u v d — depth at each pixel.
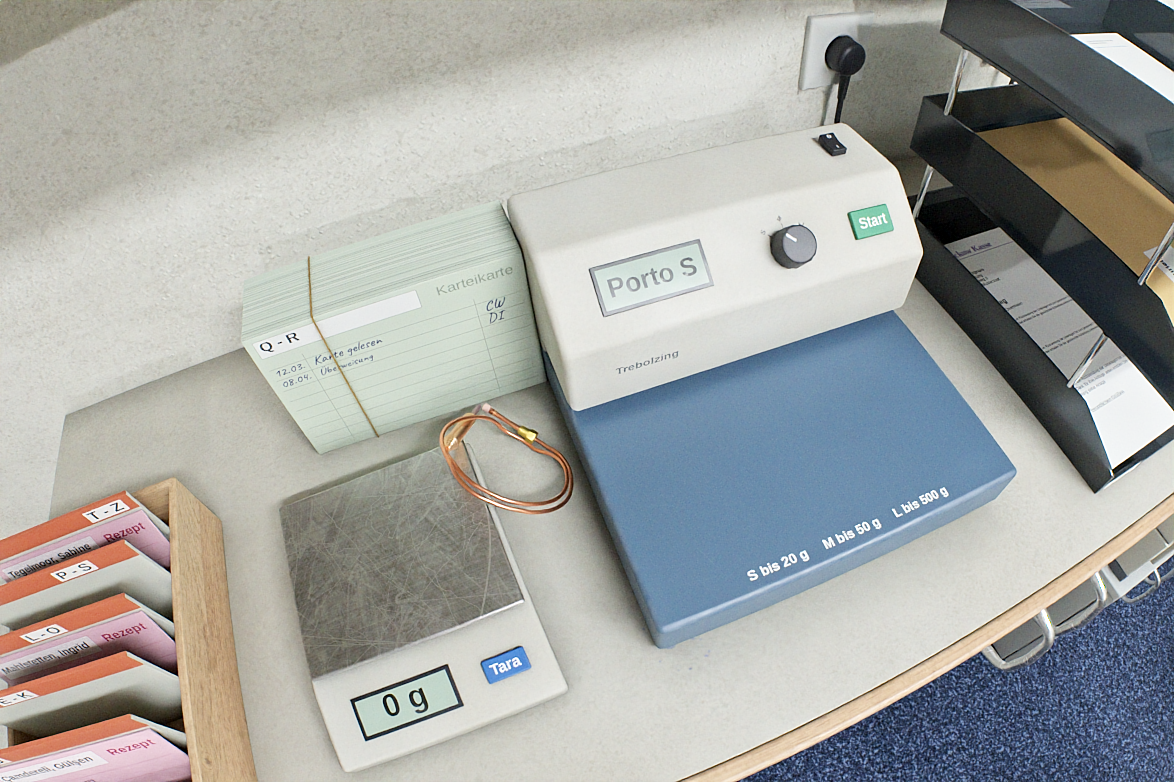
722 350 0.486
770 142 0.502
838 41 0.592
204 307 0.576
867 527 0.427
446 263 0.458
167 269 0.529
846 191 0.470
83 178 0.432
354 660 0.396
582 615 0.451
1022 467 0.500
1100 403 0.526
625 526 0.438
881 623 0.433
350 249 0.476
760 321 0.475
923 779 1.082
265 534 0.497
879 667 0.413
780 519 0.435
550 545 0.485
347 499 0.471
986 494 0.448
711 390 0.504
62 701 0.317
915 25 0.622
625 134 0.618
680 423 0.487
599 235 0.437
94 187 0.442
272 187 0.518
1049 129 0.583
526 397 0.571
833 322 0.510
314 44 0.443
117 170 0.442
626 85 0.576
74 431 0.571
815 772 1.116
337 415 0.515
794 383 0.504
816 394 0.496
